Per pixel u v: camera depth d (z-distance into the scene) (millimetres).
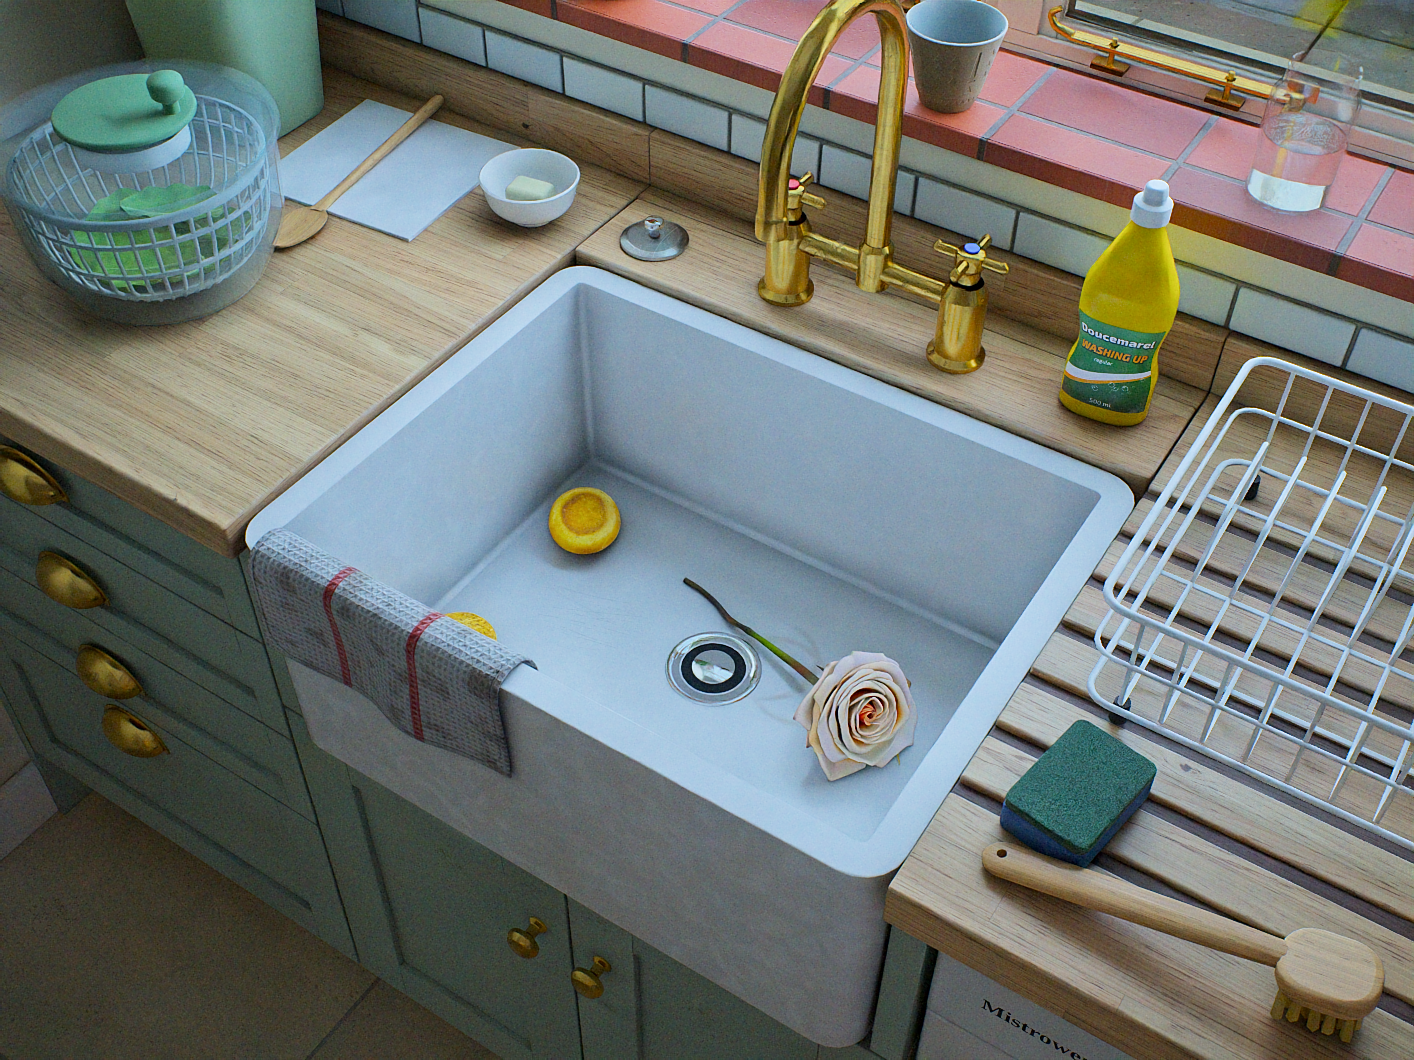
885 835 1041
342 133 1647
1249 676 1131
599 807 1160
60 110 1345
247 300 1441
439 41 1647
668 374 1497
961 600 1457
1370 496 1270
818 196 1473
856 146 1437
